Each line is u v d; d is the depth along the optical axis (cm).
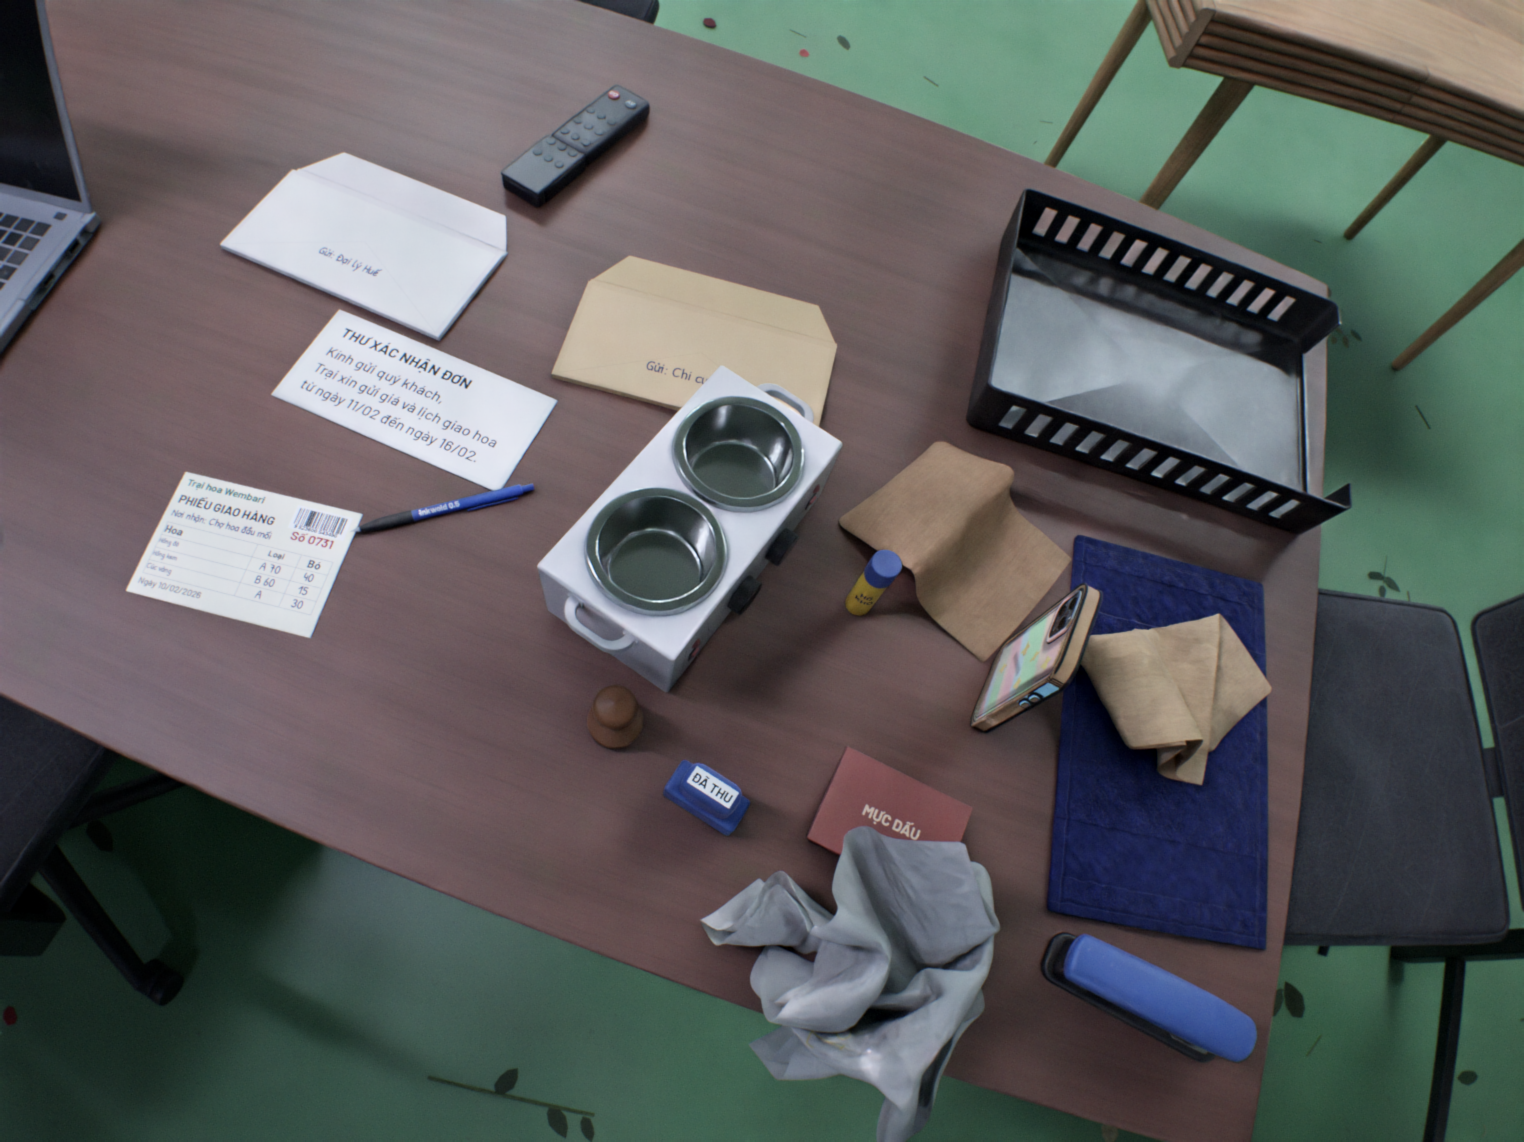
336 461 67.6
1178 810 66.2
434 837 58.1
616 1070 118.7
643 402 73.8
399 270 74.8
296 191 76.7
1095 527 75.6
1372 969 139.3
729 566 59.0
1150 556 74.8
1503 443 193.7
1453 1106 131.5
